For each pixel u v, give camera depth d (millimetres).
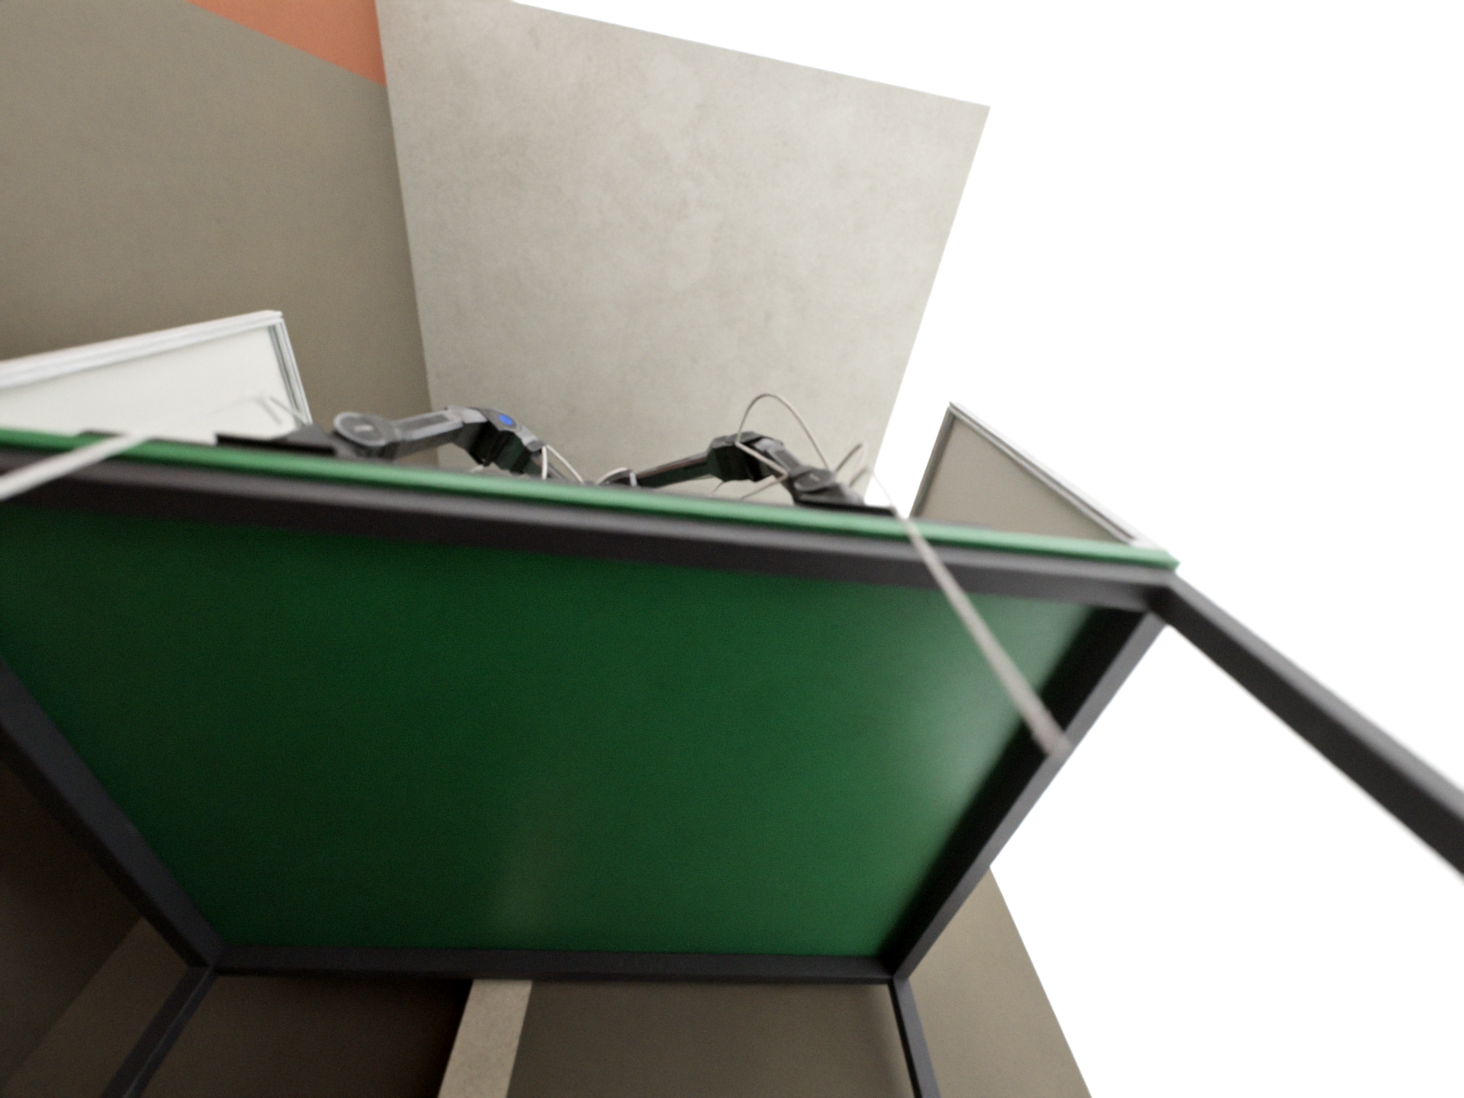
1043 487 896
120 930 1250
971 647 697
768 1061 1079
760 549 558
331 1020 1197
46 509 548
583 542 546
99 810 780
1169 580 611
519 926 1052
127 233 1094
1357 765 424
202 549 579
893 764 822
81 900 1153
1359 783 422
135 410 823
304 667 674
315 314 1661
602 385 2468
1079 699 712
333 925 1024
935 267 2257
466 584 616
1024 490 944
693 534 552
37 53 918
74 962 1153
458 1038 1038
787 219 2146
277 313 1058
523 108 1934
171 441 574
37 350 966
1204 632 555
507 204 2086
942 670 718
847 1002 1184
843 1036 1132
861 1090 1064
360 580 608
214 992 1207
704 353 2409
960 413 1162
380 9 1786
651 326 2340
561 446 2617
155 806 812
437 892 973
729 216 2133
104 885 1199
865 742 792
